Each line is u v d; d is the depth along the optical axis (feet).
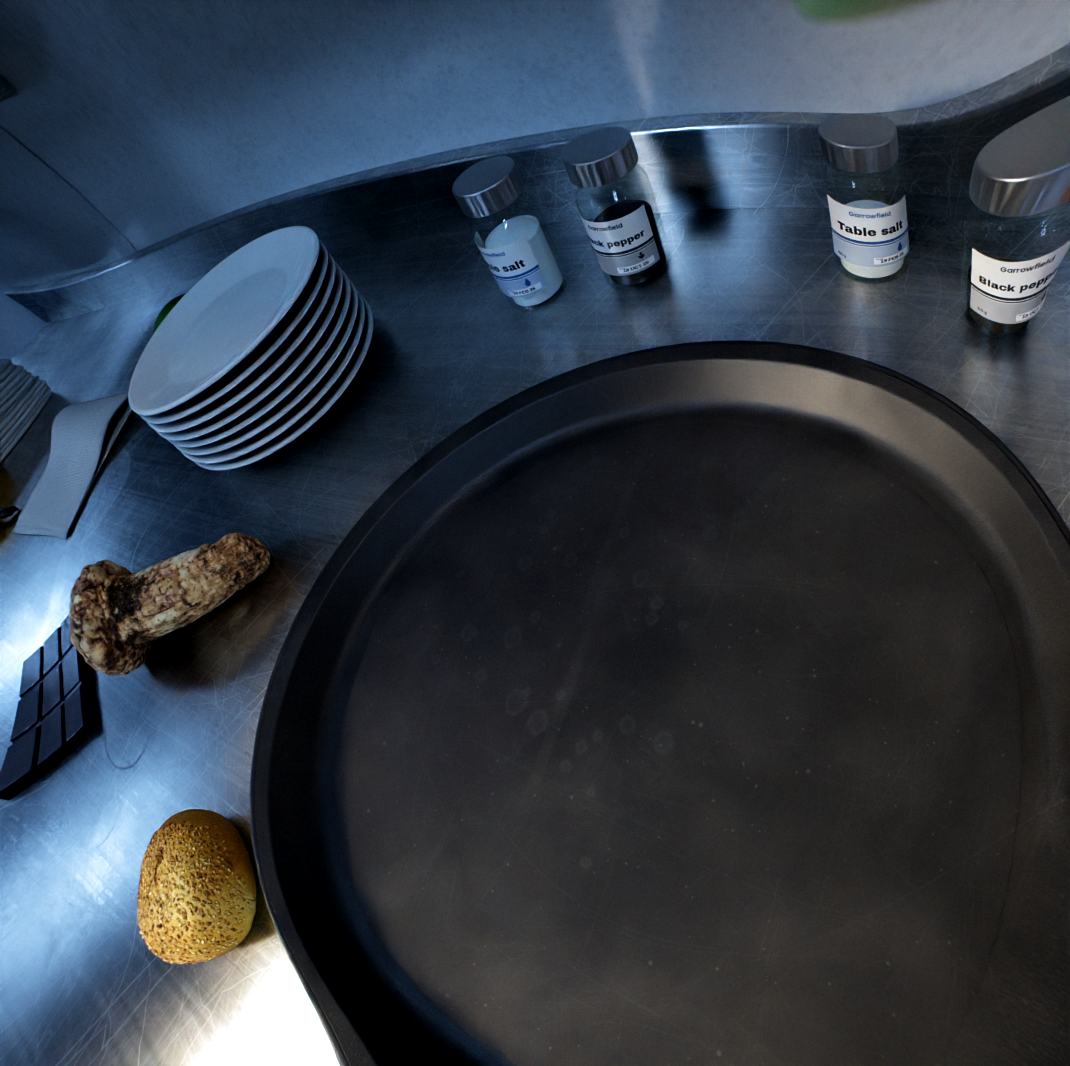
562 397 1.077
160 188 1.888
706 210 1.292
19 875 1.079
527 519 1.039
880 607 0.765
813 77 0.977
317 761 0.948
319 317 1.331
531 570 0.984
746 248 1.189
